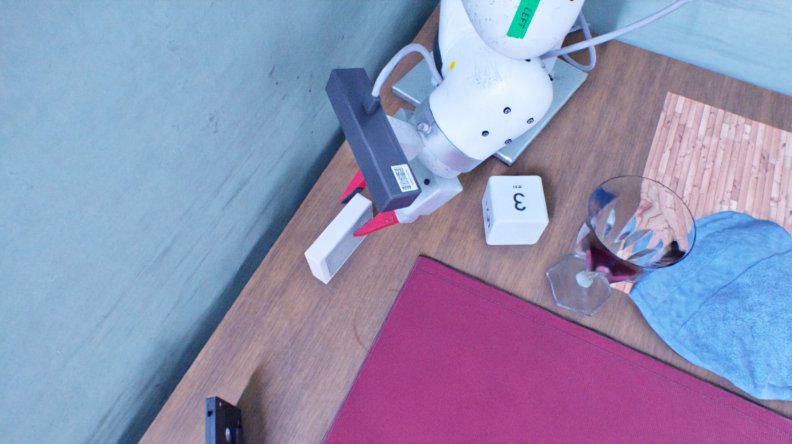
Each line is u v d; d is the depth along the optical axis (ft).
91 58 0.918
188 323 1.637
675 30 2.435
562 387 1.589
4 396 1.047
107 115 1.003
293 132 1.775
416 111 1.386
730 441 1.521
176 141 1.226
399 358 1.624
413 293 1.732
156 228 1.290
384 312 1.714
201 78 1.218
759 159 2.060
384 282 1.767
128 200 1.155
